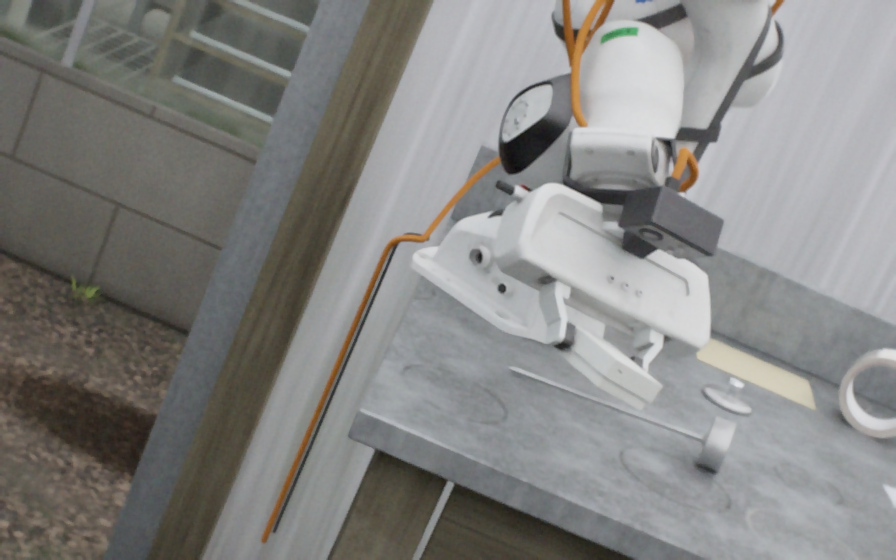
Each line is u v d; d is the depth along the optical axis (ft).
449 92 7.264
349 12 7.100
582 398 5.471
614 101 4.649
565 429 5.153
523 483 4.684
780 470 5.590
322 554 7.908
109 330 11.883
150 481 7.777
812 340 6.782
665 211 4.282
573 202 4.423
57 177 12.177
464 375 5.236
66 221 12.258
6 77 12.019
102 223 12.232
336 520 7.854
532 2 7.123
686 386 6.022
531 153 4.838
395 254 7.482
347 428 7.725
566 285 4.383
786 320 6.772
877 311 7.310
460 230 5.975
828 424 6.284
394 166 7.377
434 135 7.321
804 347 6.794
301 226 7.282
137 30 17.940
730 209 7.263
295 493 7.840
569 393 5.465
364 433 4.697
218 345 7.561
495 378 5.321
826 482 5.664
